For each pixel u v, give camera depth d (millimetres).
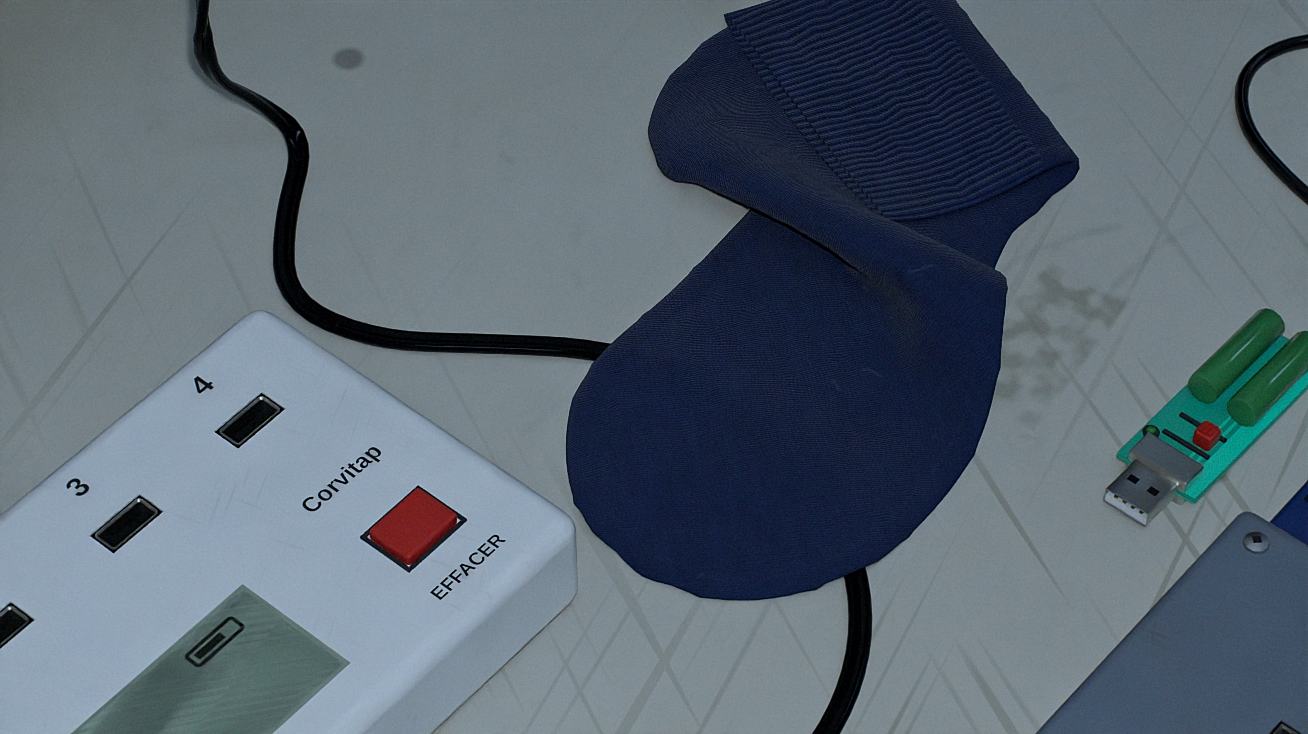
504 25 885
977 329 788
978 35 873
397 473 745
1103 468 789
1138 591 766
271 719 703
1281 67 875
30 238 837
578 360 811
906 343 803
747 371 802
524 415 800
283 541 733
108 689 708
